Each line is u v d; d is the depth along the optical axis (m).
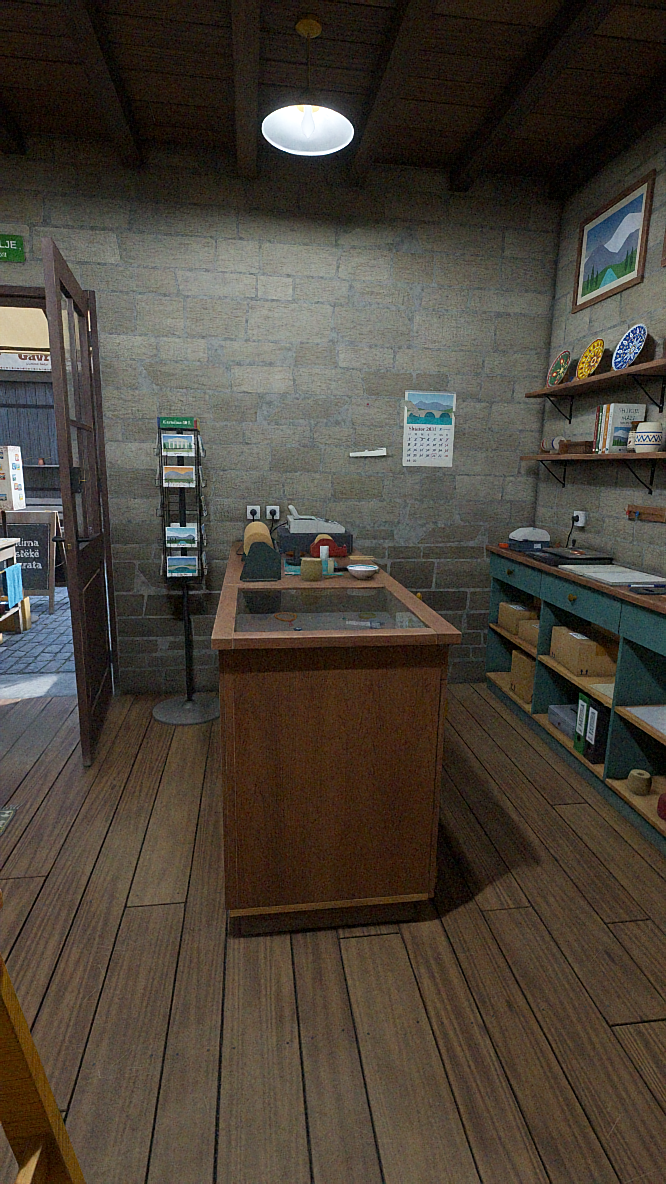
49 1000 1.525
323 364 3.285
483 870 2.048
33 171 2.905
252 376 3.246
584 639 2.769
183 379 3.202
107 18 2.127
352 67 2.364
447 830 2.270
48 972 1.608
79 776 2.608
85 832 2.216
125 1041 1.421
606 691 2.550
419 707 1.636
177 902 1.874
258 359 3.234
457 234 3.236
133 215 3.006
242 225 3.083
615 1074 1.364
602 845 2.196
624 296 2.753
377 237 3.185
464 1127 1.251
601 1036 1.455
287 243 3.132
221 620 1.664
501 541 3.650
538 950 1.712
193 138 2.903
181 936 1.753
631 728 2.440
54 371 2.321
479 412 3.461
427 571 3.625
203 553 3.152
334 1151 1.201
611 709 2.428
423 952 1.697
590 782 2.607
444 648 1.612
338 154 3.029
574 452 2.929
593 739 2.580
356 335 3.277
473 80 2.430
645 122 2.525
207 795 2.478
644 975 1.641
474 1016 1.502
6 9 2.093
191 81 2.469
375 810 1.686
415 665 1.608
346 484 3.443
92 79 2.289
